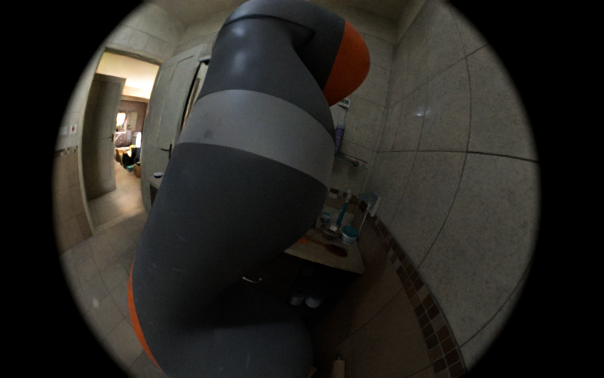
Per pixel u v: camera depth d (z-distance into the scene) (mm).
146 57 563
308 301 810
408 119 508
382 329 278
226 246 63
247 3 65
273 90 65
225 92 62
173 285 55
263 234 71
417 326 175
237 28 65
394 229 473
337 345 433
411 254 330
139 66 1225
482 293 67
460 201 198
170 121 965
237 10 65
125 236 903
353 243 762
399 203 491
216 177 58
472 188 164
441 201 267
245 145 61
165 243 55
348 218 1017
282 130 67
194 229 57
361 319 408
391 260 419
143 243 58
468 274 120
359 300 497
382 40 601
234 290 127
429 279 222
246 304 112
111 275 456
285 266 664
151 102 981
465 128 181
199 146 59
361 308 451
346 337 418
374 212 690
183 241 56
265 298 136
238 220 63
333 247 646
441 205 264
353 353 311
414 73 419
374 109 806
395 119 656
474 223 144
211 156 58
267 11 68
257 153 63
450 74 185
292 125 69
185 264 57
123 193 1455
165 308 51
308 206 84
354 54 118
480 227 126
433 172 320
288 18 78
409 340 166
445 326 106
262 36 68
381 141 837
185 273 57
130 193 1569
